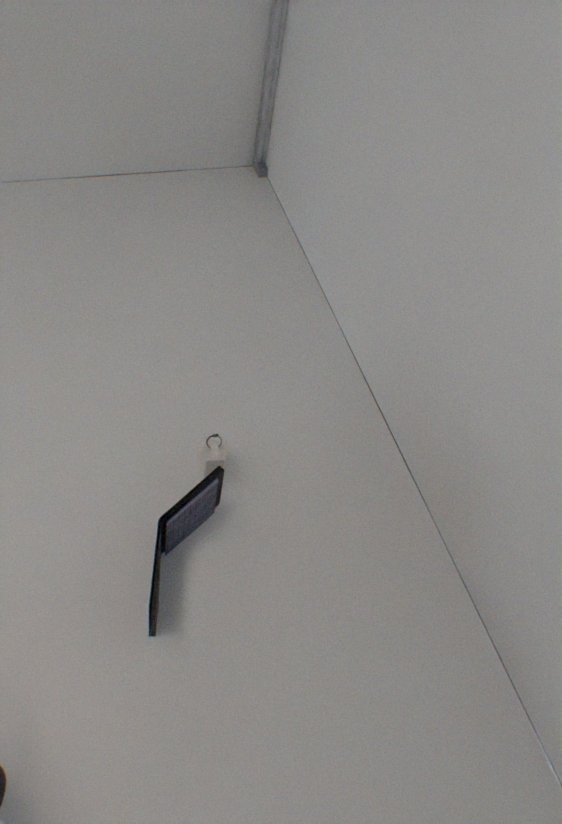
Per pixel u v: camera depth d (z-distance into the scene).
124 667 0.771
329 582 0.860
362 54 0.928
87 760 0.711
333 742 0.748
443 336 0.840
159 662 0.779
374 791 0.724
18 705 0.735
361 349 1.069
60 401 0.981
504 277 0.712
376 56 0.893
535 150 0.642
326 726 0.757
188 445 0.960
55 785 0.694
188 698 0.759
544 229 0.646
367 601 0.851
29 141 1.219
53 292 1.109
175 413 0.991
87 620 0.798
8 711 0.731
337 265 1.109
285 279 1.191
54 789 0.692
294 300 1.162
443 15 0.745
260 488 0.932
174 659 0.782
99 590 0.821
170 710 0.749
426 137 0.811
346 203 1.043
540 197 0.645
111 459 0.933
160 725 0.739
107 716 0.738
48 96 1.169
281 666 0.791
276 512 0.912
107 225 1.224
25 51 1.104
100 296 1.116
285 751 0.737
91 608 0.807
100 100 1.198
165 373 1.034
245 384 1.039
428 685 0.797
